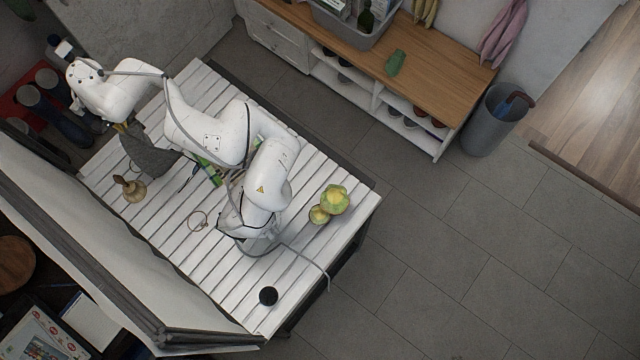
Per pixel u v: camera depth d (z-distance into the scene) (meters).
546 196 2.528
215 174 1.635
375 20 2.314
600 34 2.837
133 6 2.141
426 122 2.385
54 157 1.494
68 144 2.671
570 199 2.521
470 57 2.253
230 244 1.561
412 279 2.404
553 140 2.629
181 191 1.621
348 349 2.304
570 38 1.868
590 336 2.304
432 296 2.376
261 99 1.730
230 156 0.951
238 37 2.874
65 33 2.714
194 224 1.584
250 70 2.801
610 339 2.298
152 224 1.586
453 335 2.316
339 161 1.649
